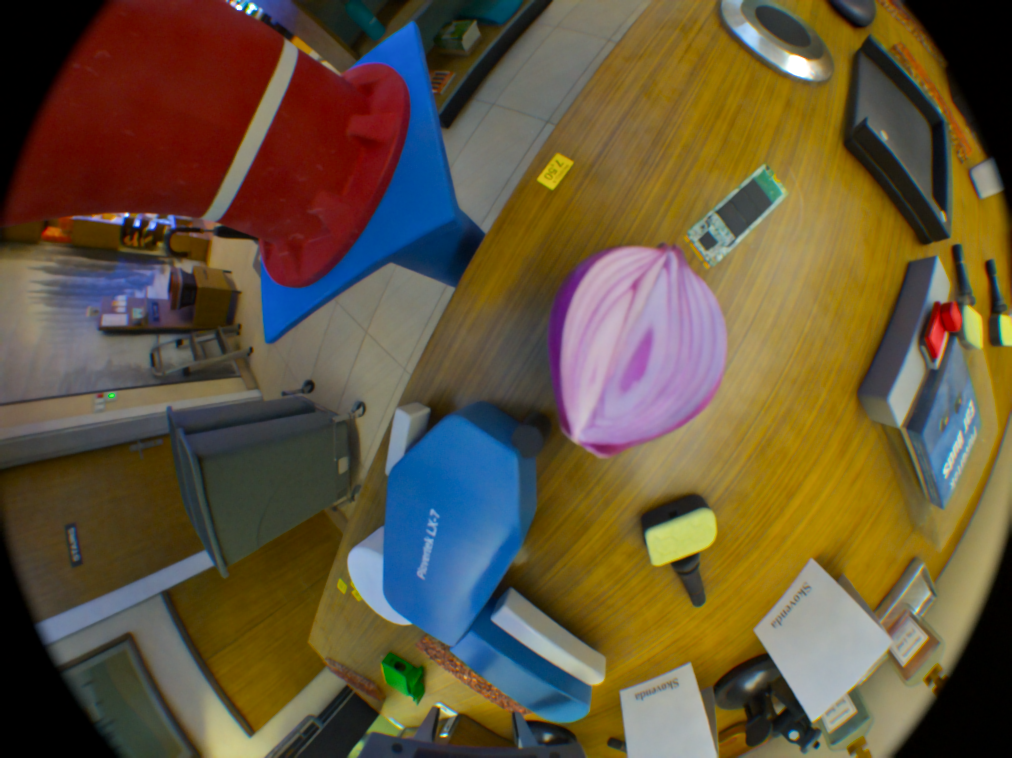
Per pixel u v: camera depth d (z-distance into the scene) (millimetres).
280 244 169
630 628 141
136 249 1415
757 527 114
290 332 1564
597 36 840
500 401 159
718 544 122
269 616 756
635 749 95
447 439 128
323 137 128
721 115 103
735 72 93
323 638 277
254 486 760
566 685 127
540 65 946
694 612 127
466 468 126
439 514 133
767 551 111
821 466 99
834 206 84
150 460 828
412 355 1239
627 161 126
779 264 104
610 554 144
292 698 537
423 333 1213
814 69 61
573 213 139
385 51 162
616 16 786
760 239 106
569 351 91
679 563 117
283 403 1193
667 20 100
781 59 71
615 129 126
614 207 132
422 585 143
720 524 122
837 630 56
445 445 129
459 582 134
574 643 137
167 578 504
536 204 145
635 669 140
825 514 96
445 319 167
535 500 152
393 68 160
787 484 107
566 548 152
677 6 95
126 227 1249
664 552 117
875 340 80
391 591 153
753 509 115
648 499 136
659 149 120
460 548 131
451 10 830
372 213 167
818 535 97
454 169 1118
